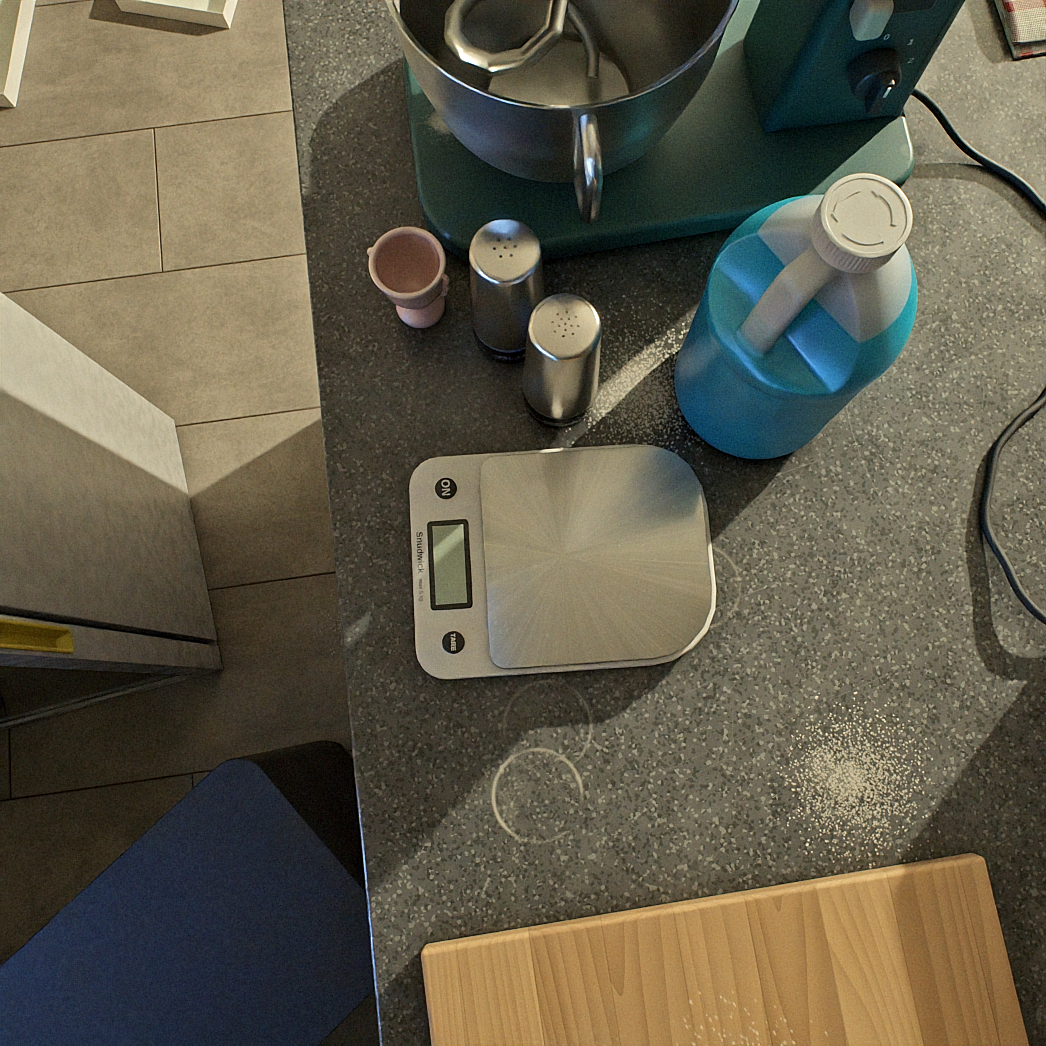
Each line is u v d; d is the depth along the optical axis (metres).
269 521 1.598
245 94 1.765
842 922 0.598
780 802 0.630
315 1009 0.999
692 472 0.656
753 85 0.699
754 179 0.687
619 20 0.682
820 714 0.642
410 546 0.667
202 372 1.653
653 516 0.650
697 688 0.646
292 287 1.685
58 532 1.086
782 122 0.680
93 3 1.806
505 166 0.618
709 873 0.621
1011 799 0.630
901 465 0.677
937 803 0.630
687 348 0.618
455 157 0.691
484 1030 0.586
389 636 0.654
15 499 1.008
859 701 0.644
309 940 1.013
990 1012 0.587
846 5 0.567
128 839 1.493
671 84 0.539
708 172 0.688
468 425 0.685
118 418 1.365
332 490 0.675
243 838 1.035
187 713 1.533
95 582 1.148
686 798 0.631
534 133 0.554
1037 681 0.646
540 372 0.586
